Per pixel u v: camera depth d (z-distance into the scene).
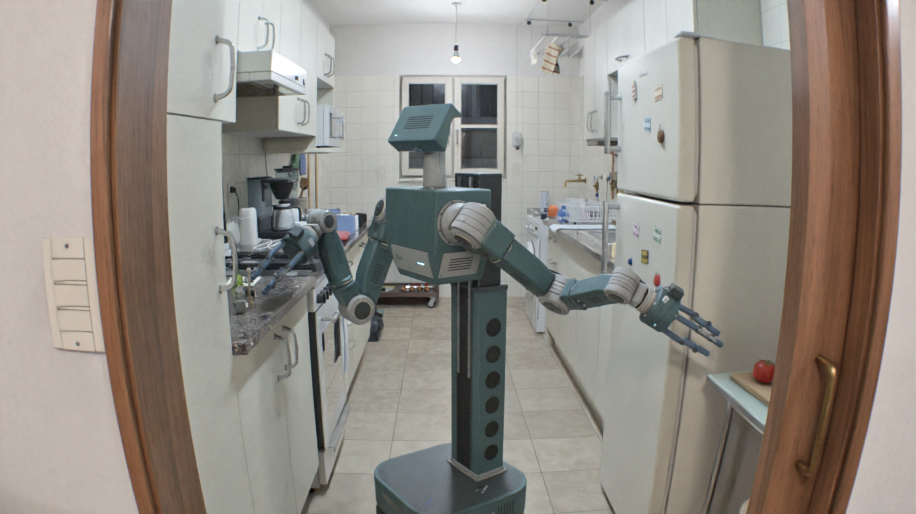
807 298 0.602
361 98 5.464
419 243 1.706
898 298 0.565
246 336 1.358
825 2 0.553
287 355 1.672
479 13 5.003
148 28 0.557
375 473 1.954
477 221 1.557
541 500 2.223
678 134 1.526
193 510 0.660
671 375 1.613
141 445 0.559
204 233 1.149
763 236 1.564
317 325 2.137
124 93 0.522
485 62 5.452
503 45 5.433
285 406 1.755
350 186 5.581
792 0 0.576
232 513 1.210
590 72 3.787
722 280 1.578
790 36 0.592
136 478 0.554
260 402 1.502
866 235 0.570
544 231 4.415
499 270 1.880
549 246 4.082
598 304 1.530
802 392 0.619
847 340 0.603
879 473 0.600
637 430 1.844
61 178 0.517
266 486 1.495
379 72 5.434
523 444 2.721
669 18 2.350
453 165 5.595
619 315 2.094
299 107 2.964
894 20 0.506
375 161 5.555
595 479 2.370
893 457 0.597
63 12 0.491
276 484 1.593
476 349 1.866
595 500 2.203
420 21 5.311
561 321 3.647
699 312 1.589
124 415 0.543
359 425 2.913
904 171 0.543
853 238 0.594
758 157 1.530
